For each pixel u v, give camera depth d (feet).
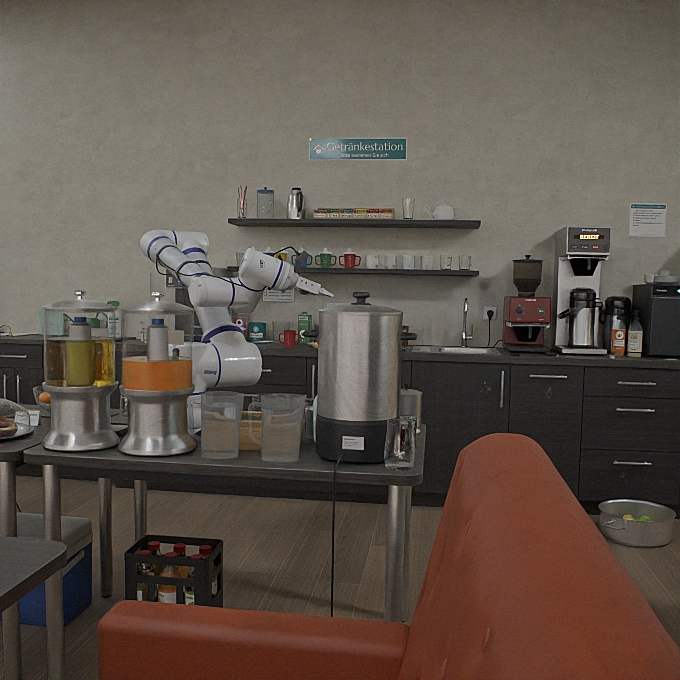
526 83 14.527
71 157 15.887
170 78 15.474
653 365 12.634
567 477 13.027
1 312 16.359
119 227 15.851
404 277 15.118
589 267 13.145
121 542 11.309
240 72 15.268
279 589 9.679
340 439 6.579
